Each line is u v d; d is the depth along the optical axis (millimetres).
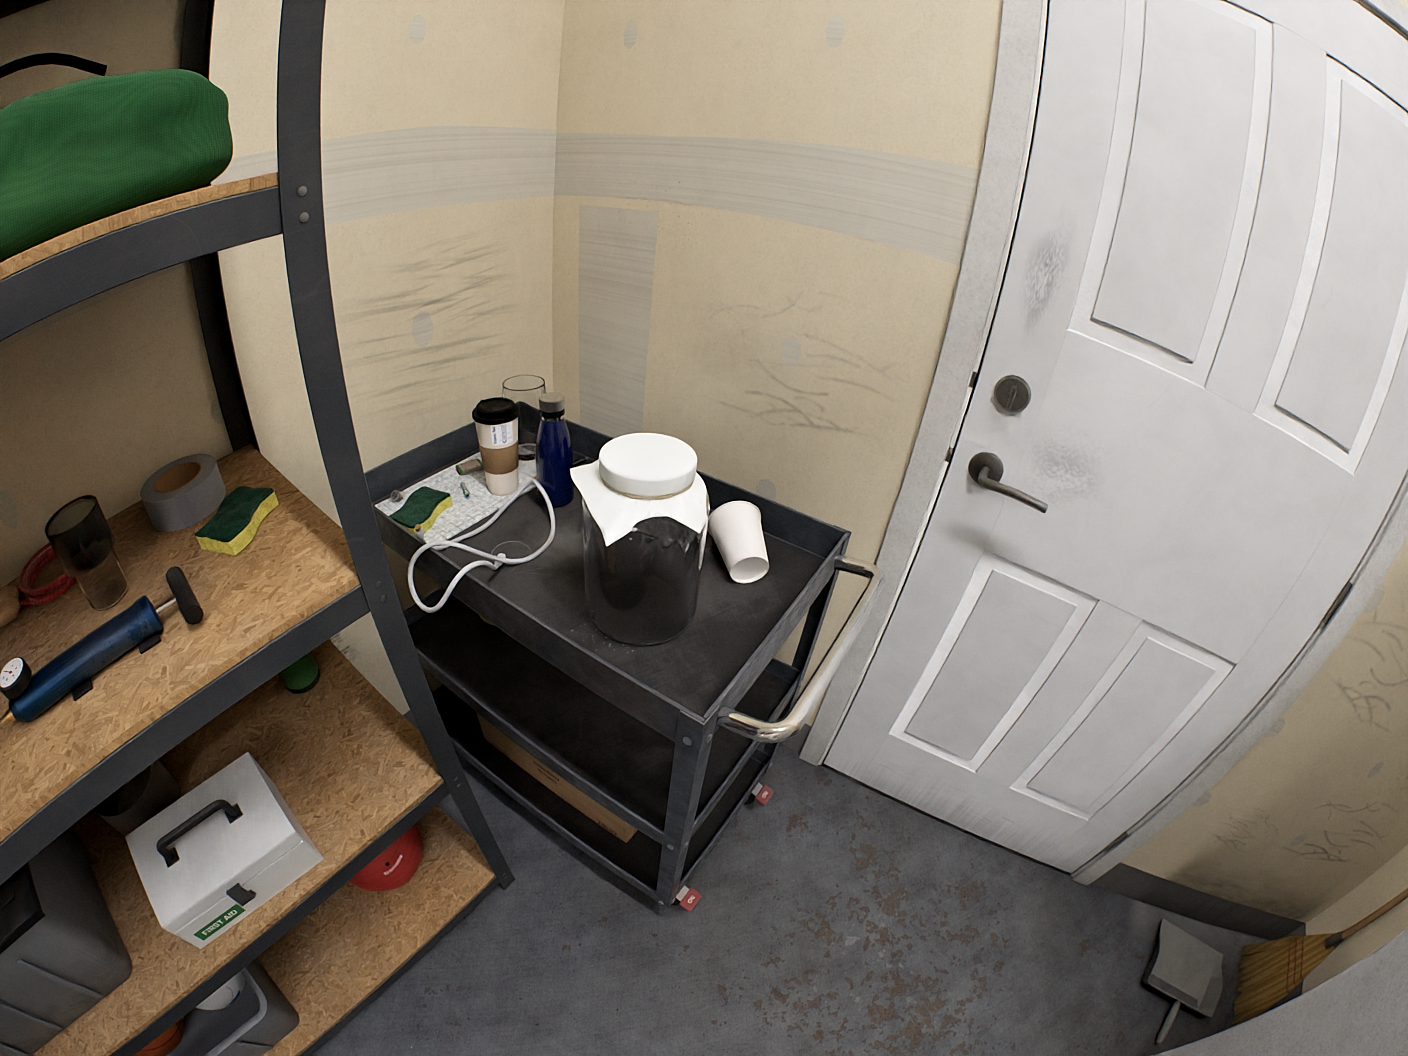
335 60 573
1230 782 767
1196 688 774
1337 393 452
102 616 412
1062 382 743
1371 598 481
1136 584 791
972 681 1074
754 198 880
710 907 1111
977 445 871
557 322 1259
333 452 456
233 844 515
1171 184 508
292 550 552
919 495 957
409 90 709
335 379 431
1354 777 541
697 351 1093
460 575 736
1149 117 477
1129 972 845
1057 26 480
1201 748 797
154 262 253
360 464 488
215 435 694
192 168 285
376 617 568
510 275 1102
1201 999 692
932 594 1044
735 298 995
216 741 722
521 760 1209
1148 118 479
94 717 316
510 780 1206
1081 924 998
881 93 680
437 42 693
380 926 879
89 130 186
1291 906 687
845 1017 883
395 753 793
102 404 504
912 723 1215
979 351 799
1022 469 842
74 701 319
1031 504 798
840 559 879
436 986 864
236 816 547
